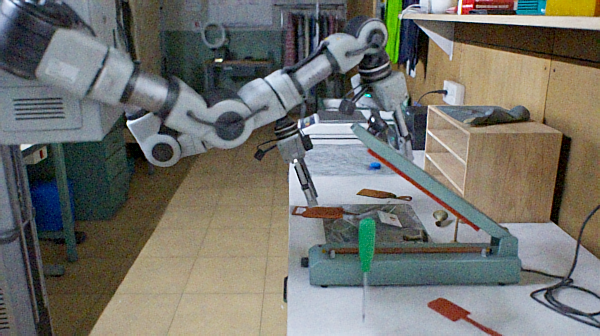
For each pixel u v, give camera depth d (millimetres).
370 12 4637
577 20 848
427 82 2641
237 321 2296
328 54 931
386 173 1747
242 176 4332
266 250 2985
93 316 2329
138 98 824
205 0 6610
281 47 6508
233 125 881
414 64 2602
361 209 1428
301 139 1335
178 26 6699
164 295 2507
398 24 3002
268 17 6674
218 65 6376
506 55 1660
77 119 871
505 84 1670
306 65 933
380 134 1100
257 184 4131
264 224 3352
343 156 1953
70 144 3259
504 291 1005
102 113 900
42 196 3066
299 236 1256
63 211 2752
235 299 2474
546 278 1053
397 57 3053
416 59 2650
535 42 1458
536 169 1289
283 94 915
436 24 2196
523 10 1209
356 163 1863
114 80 787
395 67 3458
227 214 3517
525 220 1329
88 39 748
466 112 1514
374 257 1016
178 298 2481
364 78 990
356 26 938
